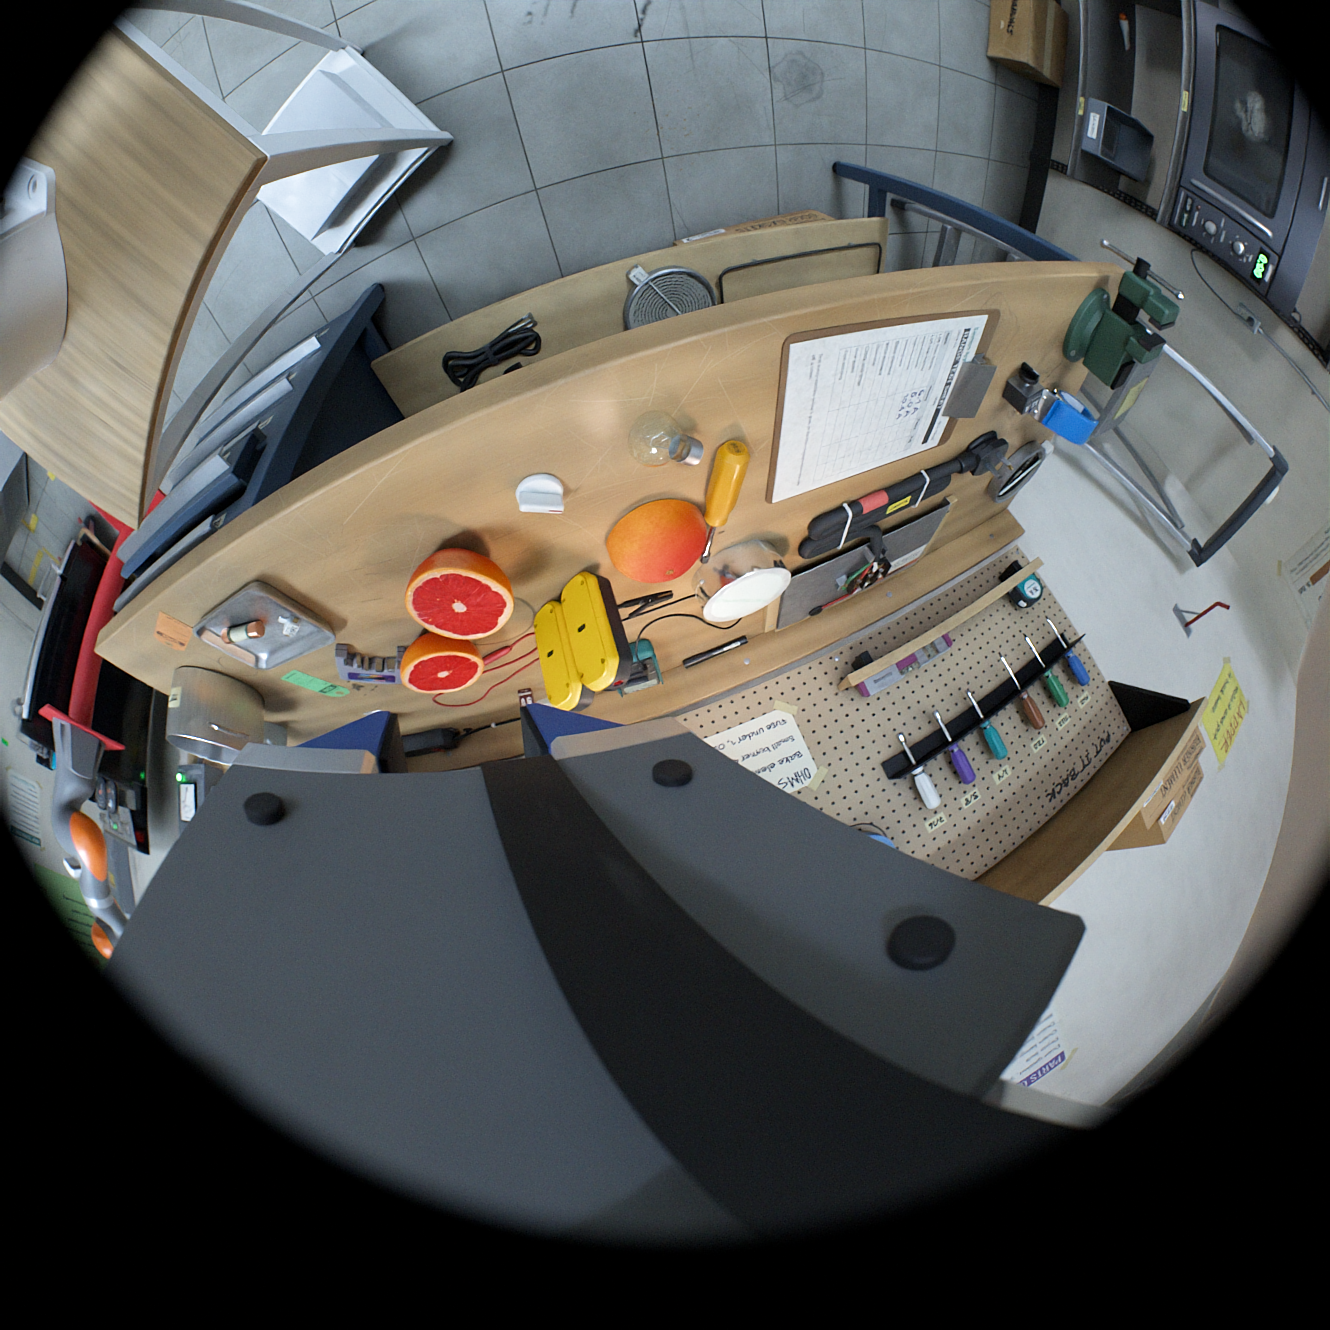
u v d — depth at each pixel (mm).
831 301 325
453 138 626
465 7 389
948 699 731
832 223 900
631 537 427
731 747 756
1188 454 837
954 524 856
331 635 380
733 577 534
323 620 378
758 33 611
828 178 995
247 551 275
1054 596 801
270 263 620
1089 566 840
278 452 404
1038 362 494
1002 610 817
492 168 736
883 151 942
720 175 927
